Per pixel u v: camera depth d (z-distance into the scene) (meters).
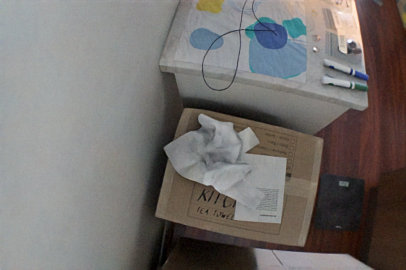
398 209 0.987
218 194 0.683
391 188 1.091
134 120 0.528
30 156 0.211
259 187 0.688
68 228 0.301
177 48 0.626
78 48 0.264
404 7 1.583
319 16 0.665
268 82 0.609
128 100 0.472
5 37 0.142
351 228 1.244
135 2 0.387
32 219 0.218
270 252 1.195
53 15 0.197
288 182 0.692
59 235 0.276
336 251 1.237
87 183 0.353
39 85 0.208
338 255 1.201
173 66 0.615
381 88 1.476
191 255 0.990
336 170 1.345
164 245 1.140
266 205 0.676
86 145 0.336
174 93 0.886
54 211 0.264
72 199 0.310
